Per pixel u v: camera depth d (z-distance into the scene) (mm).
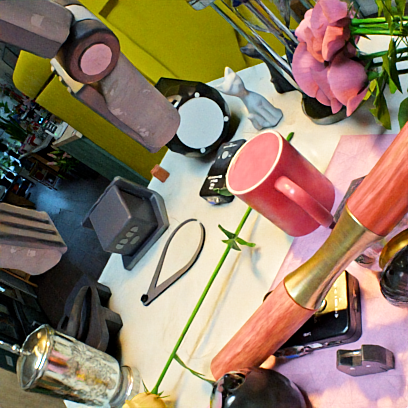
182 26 1009
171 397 472
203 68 1053
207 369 452
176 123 104
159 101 96
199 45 1040
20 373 455
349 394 306
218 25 1064
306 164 414
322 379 333
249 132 660
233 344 354
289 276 313
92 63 72
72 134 1909
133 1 934
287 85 615
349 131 472
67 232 4632
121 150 1563
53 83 1190
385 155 249
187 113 647
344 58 358
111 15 910
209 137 673
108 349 653
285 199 404
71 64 69
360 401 295
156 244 712
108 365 512
